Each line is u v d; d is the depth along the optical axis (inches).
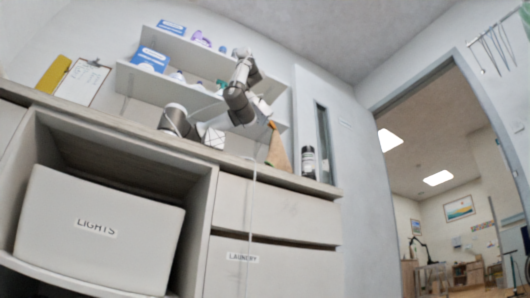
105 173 31.87
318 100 67.80
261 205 26.62
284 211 27.83
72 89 39.14
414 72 71.73
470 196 175.61
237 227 24.03
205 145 25.40
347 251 49.20
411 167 162.37
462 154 140.77
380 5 66.05
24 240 14.47
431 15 64.41
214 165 25.85
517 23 36.87
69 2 46.12
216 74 57.16
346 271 46.62
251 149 56.68
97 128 20.63
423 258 193.69
